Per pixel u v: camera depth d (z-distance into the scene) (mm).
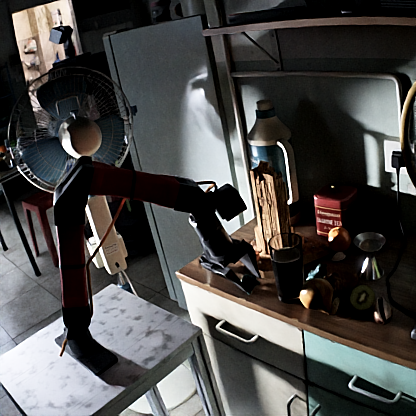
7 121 4356
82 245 889
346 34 998
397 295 903
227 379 1251
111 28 5165
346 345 830
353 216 1152
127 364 946
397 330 808
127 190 878
